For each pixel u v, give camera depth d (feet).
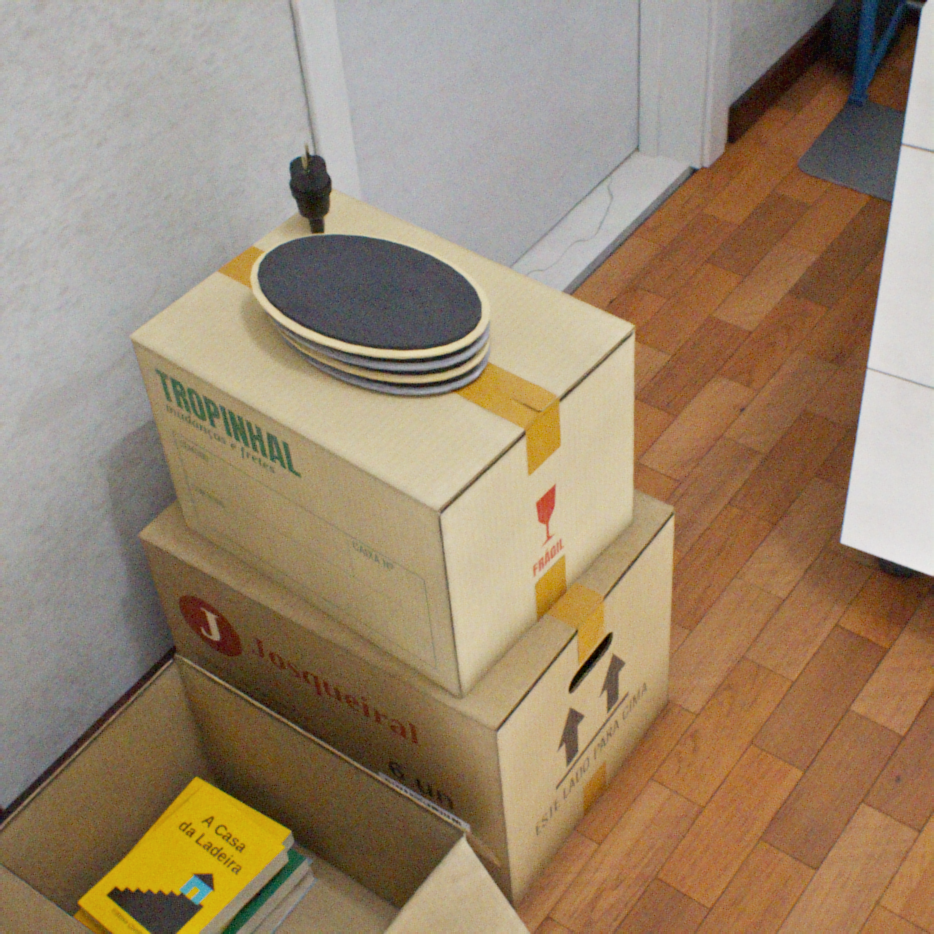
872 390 5.549
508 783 5.155
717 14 7.982
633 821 5.929
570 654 5.162
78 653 5.904
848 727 6.136
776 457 7.139
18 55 4.554
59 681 5.878
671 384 7.515
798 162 8.596
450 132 7.213
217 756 5.890
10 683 5.653
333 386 4.694
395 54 6.640
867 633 6.435
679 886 5.732
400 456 4.472
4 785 5.861
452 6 6.833
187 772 5.877
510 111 7.558
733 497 6.996
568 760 5.557
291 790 5.636
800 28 9.003
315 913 5.744
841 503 6.922
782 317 7.776
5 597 5.447
